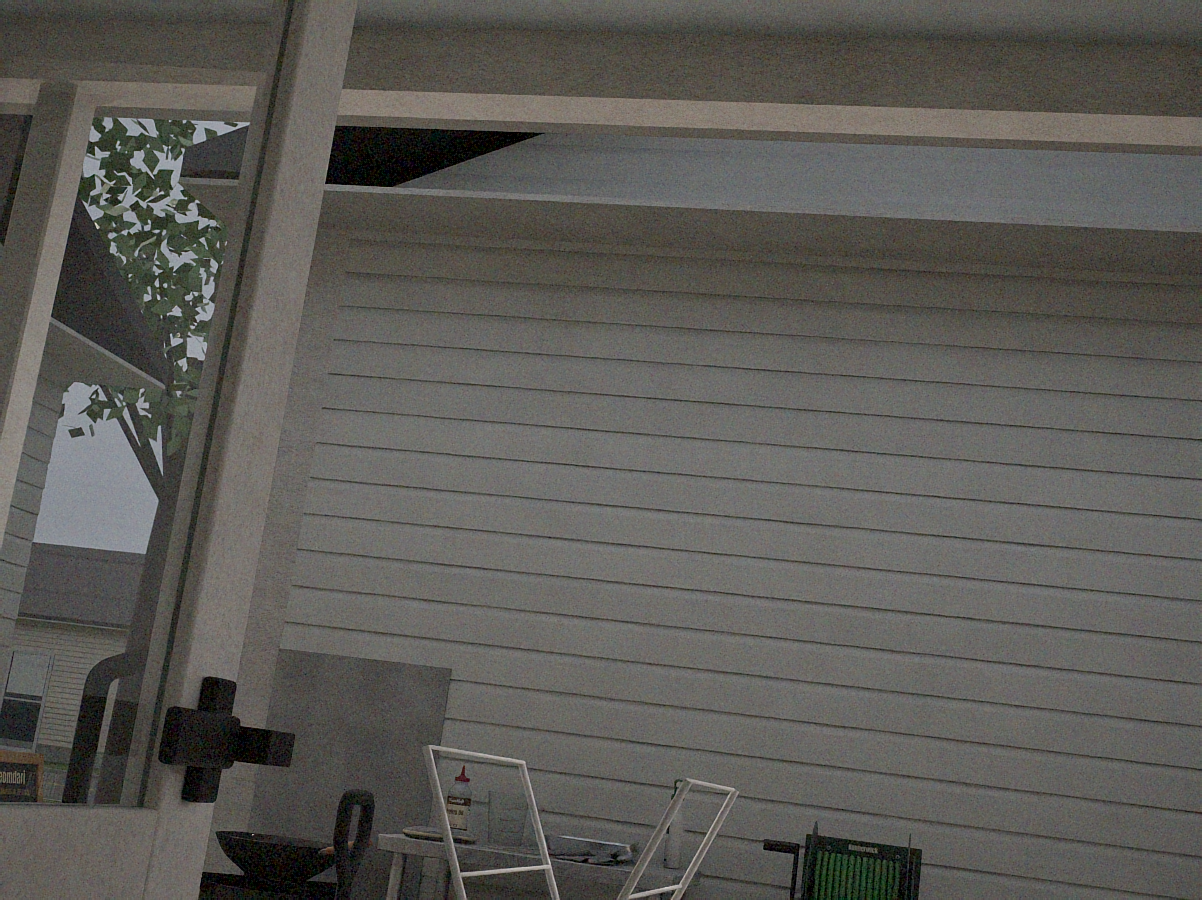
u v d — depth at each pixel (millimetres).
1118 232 4226
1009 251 4466
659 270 4791
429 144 5046
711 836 2813
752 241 4658
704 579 4533
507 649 4603
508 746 4531
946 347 4559
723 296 4732
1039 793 4218
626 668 4519
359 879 4516
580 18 2966
